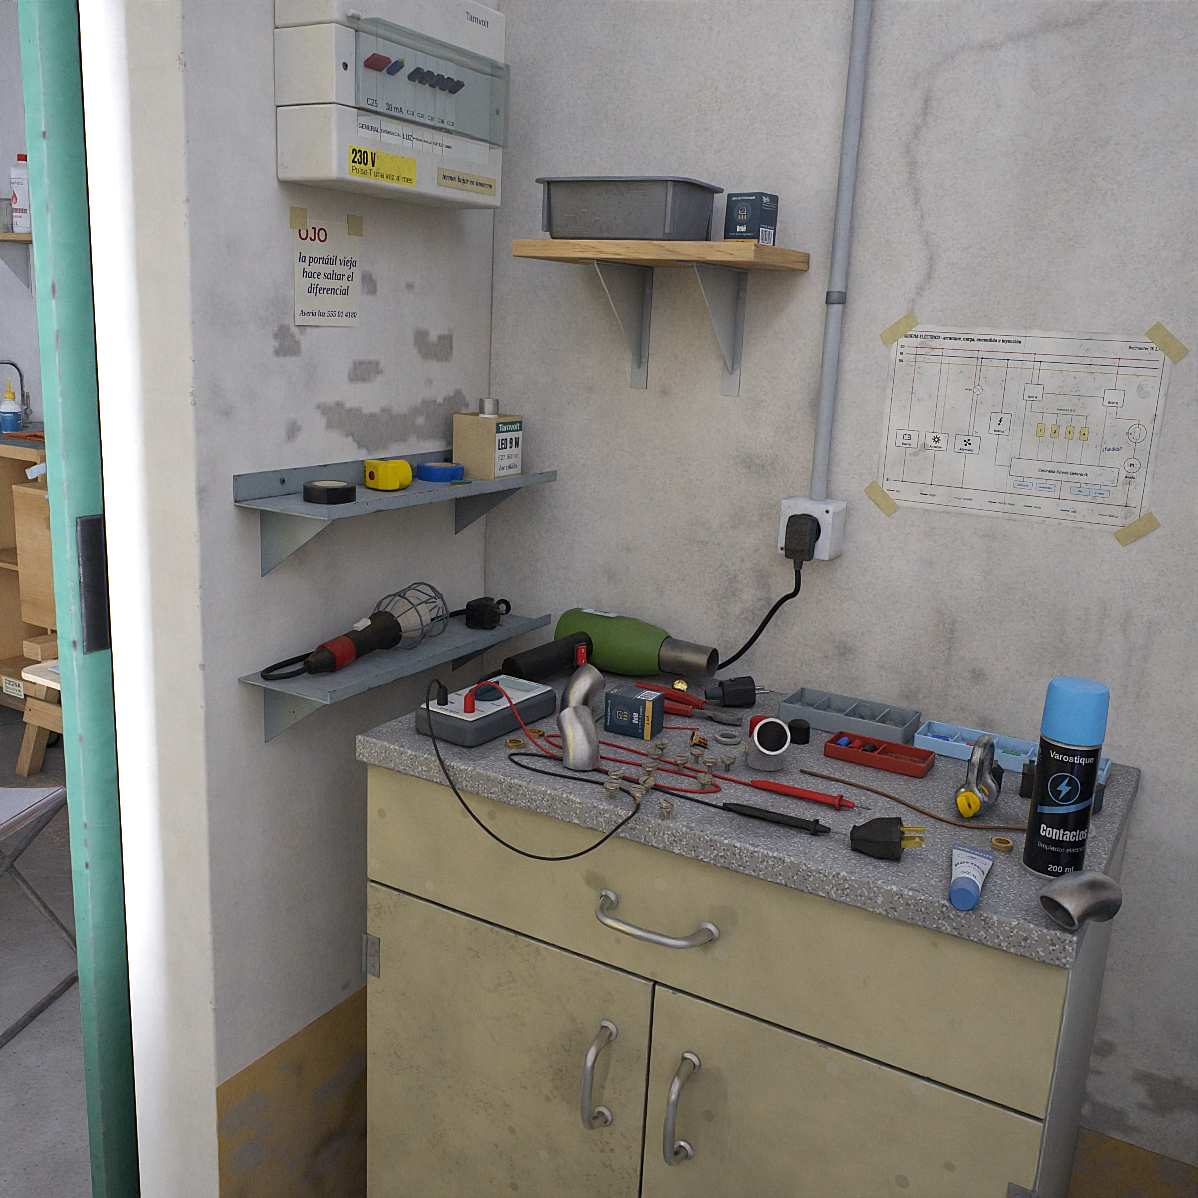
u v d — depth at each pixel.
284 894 1.443
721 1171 1.148
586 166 1.504
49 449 1.287
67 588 1.316
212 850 1.326
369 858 1.317
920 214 1.307
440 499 1.363
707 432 1.485
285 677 1.301
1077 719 0.975
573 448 1.590
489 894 1.236
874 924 1.017
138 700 1.335
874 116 1.313
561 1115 1.240
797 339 1.404
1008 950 0.946
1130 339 1.222
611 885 1.153
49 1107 1.963
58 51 1.200
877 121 1.312
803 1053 1.077
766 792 1.171
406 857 1.288
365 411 1.431
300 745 1.425
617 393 1.540
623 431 1.546
